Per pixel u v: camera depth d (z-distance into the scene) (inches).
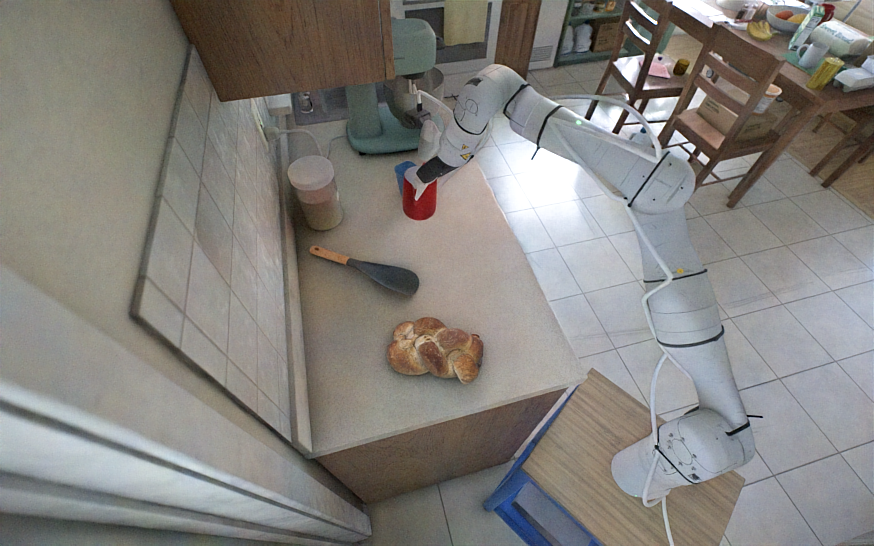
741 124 77.09
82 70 13.31
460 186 49.17
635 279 85.03
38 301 8.93
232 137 28.82
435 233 44.47
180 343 15.32
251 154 33.61
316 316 37.98
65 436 9.67
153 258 14.66
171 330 14.86
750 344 76.10
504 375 34.64
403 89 54.76
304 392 32.32
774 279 85.37
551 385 34.14
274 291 31.59
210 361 17.58
